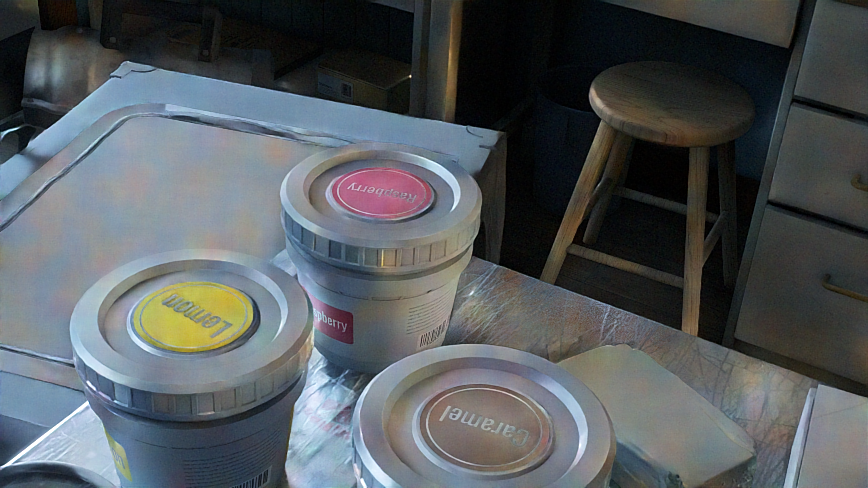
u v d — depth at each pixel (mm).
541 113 2535
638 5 1940
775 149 1955
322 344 720
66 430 664
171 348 567
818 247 1977
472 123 2745
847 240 1945
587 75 2653
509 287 806
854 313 1999
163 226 1430
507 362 571
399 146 742
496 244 1849
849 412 640
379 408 537
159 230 1422
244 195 1497
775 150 1956
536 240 2530
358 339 701
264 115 1682
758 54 2491
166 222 1438
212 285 612
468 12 2536
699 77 2194
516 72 2806
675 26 2555
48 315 1271
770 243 2018
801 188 1944
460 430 532
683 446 632
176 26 3053
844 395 651
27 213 1433
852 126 1854
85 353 558
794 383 738
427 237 658
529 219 2599
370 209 683
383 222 675
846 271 1971
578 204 2175
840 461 607
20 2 2725
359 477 522
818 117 1875
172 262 623
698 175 2059
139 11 2357
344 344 708
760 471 670
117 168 1539
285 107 1707
